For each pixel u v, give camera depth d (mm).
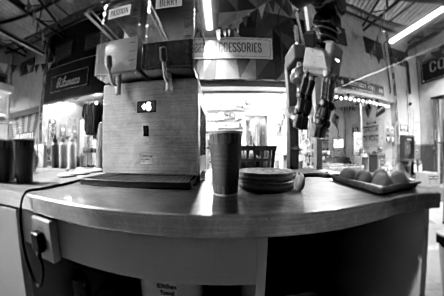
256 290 326
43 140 4884
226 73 4508
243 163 703
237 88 5015
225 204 369
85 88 4705
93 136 5218
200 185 573
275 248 995
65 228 346
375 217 293
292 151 838
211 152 453
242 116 6656
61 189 435
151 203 370
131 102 664
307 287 985
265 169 582
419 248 309
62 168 969
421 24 2495
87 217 322
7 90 920
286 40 4428
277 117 6634
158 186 510
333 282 740
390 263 391
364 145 6139
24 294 337
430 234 1626
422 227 305
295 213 304
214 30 4518
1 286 342
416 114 4167
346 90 4348
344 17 4322
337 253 742
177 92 655
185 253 333
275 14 4437
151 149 660
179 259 333
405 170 4210
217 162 437
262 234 306
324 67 350
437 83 3655
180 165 655
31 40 4639
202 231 311
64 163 978
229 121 6822
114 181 517
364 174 440
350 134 7153
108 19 586
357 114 6571
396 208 289
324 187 486
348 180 472
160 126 658
